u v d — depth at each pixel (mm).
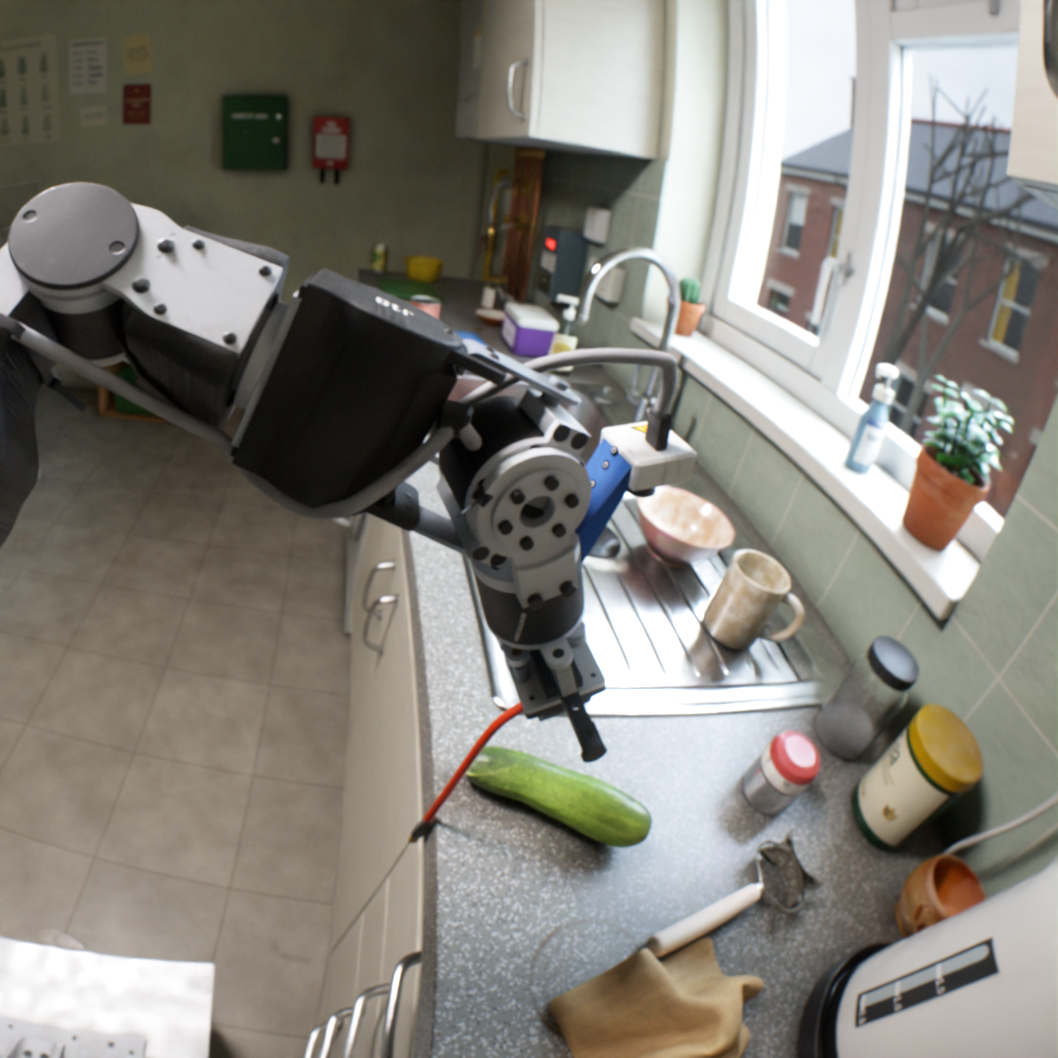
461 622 581
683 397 917
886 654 283
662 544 608
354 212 2738
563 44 956
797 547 555
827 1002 115
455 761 430
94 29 2629
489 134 1380
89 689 1571
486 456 221
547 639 253
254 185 2807
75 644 1728
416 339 210
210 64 2588
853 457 477
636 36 890
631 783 372
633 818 308
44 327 267
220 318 230
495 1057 204
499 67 1243
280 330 235
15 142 2998
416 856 511
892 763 220
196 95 2674
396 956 456
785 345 745
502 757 390
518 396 1206
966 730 170
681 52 828
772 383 760
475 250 2650
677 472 214
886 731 295
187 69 2625
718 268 957
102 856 1120
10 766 1332
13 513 268
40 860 1104
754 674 439
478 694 492
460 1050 216
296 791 1261
